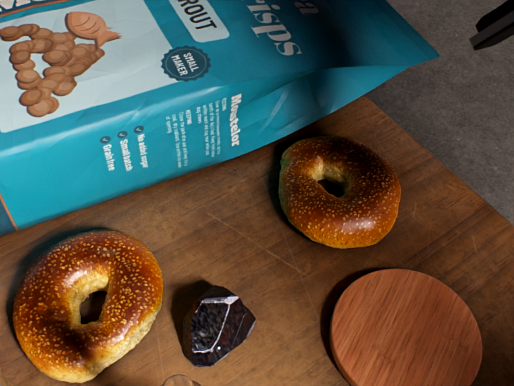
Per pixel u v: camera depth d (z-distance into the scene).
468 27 1.787
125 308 0.393
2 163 0.397
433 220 0.476
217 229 0.464
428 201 0.487
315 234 0.445
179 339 0.409
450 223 0.475
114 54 0.446
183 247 0.454
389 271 0.433
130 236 0.431
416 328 0.407
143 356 0.401
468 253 0.458
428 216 0.478
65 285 0.403
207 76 0.438
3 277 0.433
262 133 0.500
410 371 0.388
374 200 0.447
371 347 0.398
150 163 0.458
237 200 0.482
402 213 0.479
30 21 0.465
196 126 0.450
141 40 0.458
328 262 0.450
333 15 0.527
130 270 0.407
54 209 0.450
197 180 0.493
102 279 0.413
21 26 0.461
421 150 0.521
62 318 0.390
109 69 0.434
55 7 0.478
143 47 0.452
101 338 0.383
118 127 0.419
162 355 0.402
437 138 1.507
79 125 0.407
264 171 0.501
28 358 0.397
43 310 0.391
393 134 0.531
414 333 0.405
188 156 0.470
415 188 0.495
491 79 1.649
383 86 1.617
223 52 0.453
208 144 0.471
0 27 0.460
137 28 0.467
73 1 0.484
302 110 0.507
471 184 1.420
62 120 0.408
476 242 0.464
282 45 0.474
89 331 0.386
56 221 0.464
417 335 0.404
